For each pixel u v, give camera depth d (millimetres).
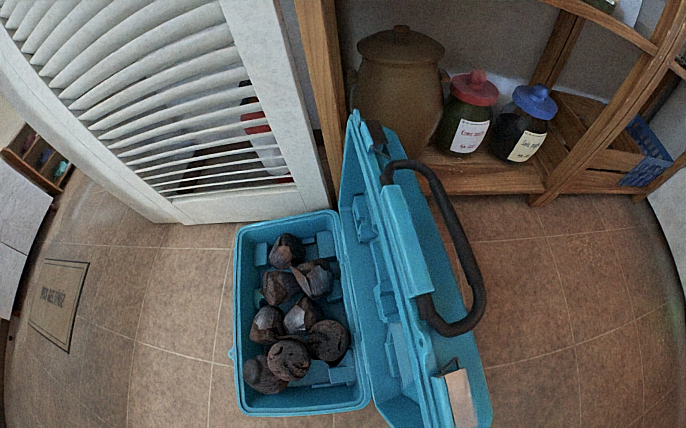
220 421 399
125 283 605
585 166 405
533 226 569
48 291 598
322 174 494
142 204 592
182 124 336
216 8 186
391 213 195
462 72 532
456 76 469
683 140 284
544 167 554
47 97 197
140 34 198
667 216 399
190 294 573
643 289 390
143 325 529
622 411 242
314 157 423
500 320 462
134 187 477
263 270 561
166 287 588
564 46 363
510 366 404
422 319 156
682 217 326
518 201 616
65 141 317
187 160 413
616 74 383
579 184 502
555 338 410
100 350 482
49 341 479
